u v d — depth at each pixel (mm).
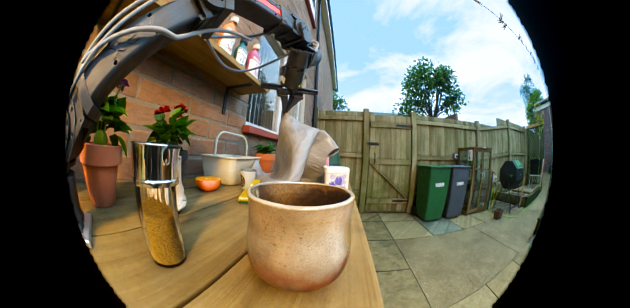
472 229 1173
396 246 1368
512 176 1048
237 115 760
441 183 1829
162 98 338
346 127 2795
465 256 752
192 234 144
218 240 150
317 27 3008
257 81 620
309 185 165
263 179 386
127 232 75
